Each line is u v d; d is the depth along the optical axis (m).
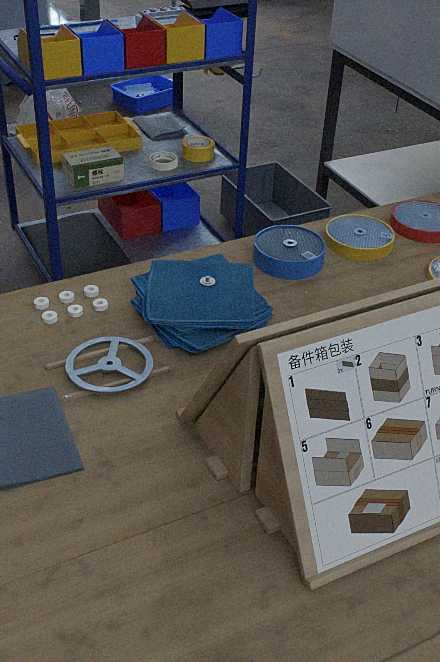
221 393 1.157
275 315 1.550
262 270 1.669
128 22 2.770
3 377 1.377
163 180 2.631
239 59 2.509
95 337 1.474
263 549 1.114
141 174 2.680
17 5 4.471
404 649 1.002
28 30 2.169
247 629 1.015
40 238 2.983
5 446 1.238
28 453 1.233
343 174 3.319
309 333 1.028
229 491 1.195
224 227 3.398
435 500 1.135
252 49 2.507
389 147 4.102
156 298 1.486
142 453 1.249
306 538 1.052
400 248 1.766
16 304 1.546
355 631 1.019
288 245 1.676
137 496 1.180
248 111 2.629
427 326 1.103
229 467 1.202
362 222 1.811
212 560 1.096
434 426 1.123
